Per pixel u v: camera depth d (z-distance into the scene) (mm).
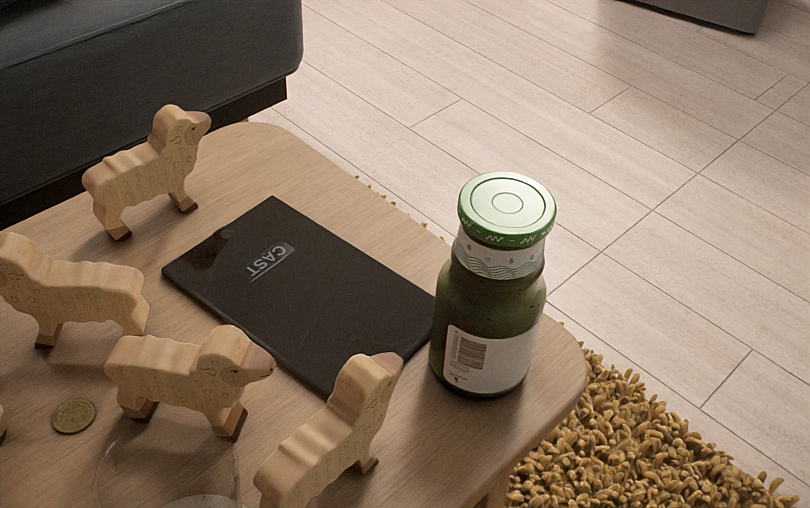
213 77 1054
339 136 1435
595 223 1307
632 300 1190
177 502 506
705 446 990
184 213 702
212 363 483
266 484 457
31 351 588
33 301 554
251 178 741
